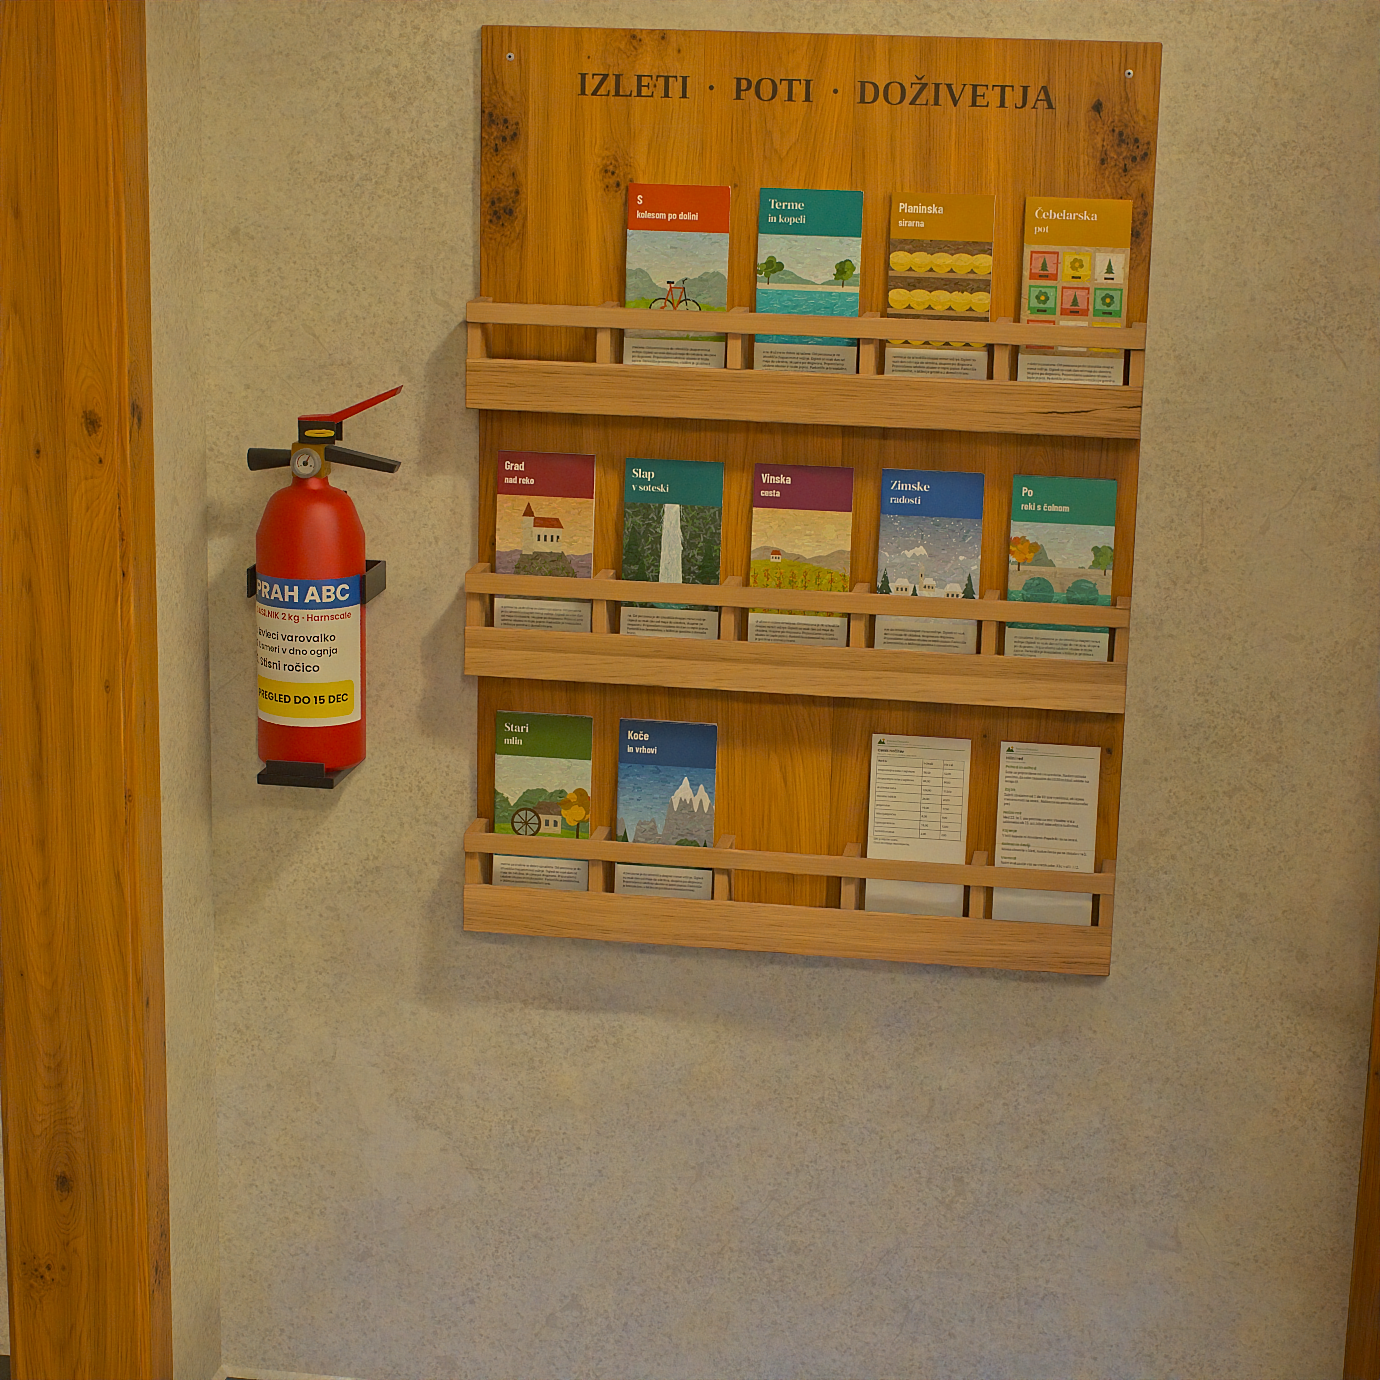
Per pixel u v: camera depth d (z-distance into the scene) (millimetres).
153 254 2878
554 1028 3156
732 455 2973
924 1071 3102
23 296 2773
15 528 2826
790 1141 3143
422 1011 3176
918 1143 3121
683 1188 3175
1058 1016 3066
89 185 2739
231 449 3068
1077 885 2957
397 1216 3235
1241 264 2866
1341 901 2992
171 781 3024
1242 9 2813
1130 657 2970
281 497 2972
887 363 2908
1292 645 2942
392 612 3080
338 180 2986
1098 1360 3145
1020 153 2862
